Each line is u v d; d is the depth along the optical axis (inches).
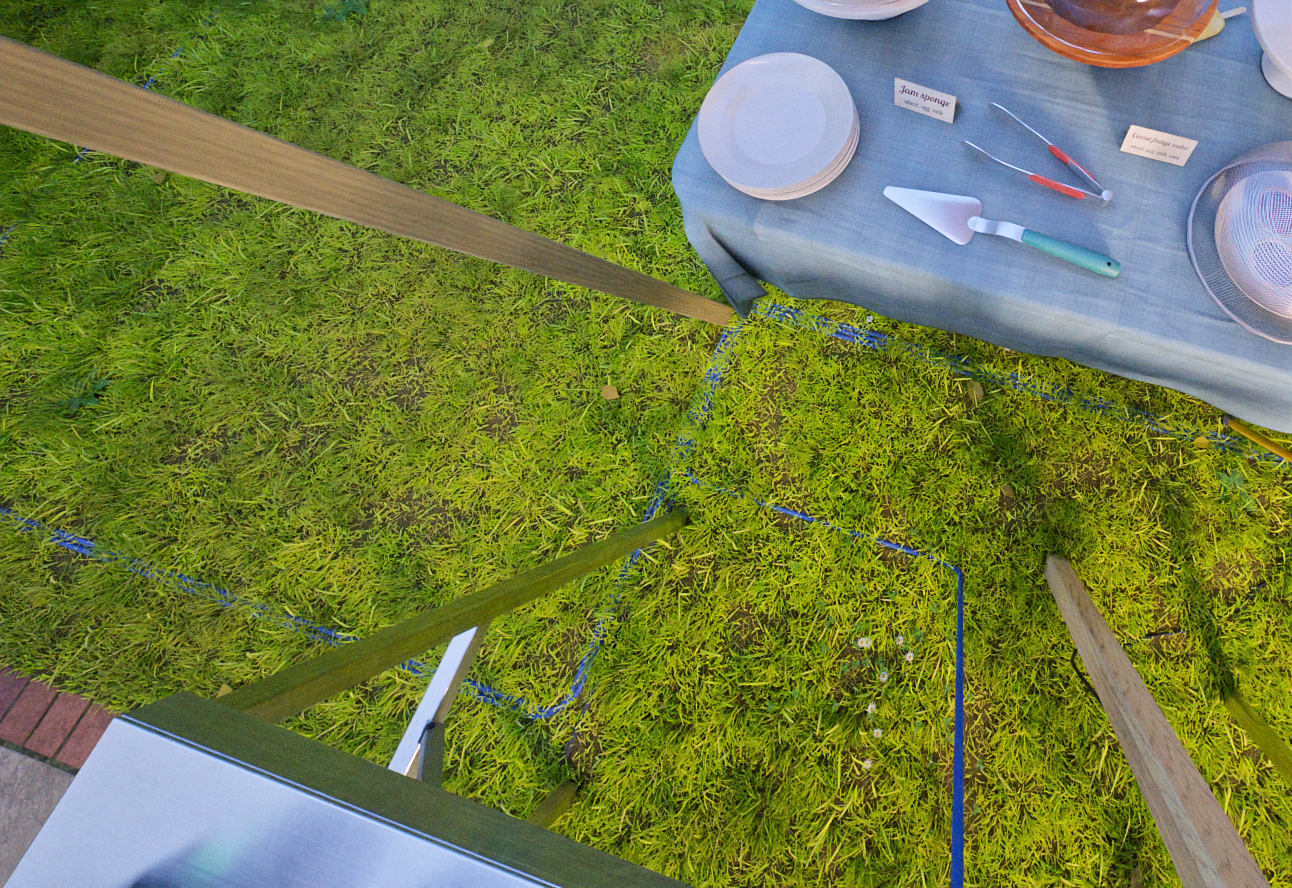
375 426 48.89
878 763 40.76
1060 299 24.67
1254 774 41.56
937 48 29.26
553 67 61.86
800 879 38.43
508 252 26.85
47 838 14.86
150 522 45.62
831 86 25.94
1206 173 26.96
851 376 50.38
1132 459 49.04
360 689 42.52
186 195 55.94
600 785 40.44
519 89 60.51
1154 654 44.00
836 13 24.77
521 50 63.01
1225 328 24.32
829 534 46.27
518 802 40.00
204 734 16.05
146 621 43.38
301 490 47.19
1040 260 25.28
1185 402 50.80
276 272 53.23
